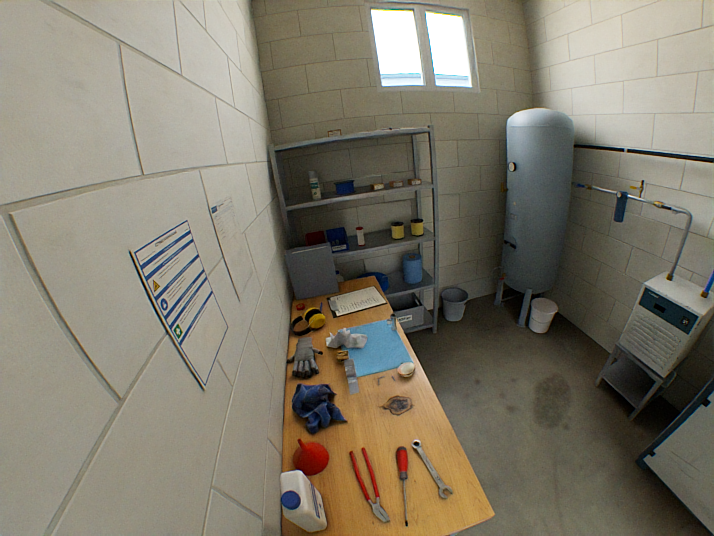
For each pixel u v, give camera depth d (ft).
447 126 6.573
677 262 2.986
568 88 5.009
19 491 0.246
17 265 0.405
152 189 1.195
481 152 7.026
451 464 1.991
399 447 2.195
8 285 0.371
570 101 5.121
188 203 1.634
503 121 6.689
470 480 1.796
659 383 2.926
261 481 1.664
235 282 2.352
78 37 0.532
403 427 2.487
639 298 3.476
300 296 5.288
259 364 2.539
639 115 3.384
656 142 3.211
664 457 2.121
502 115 6.606
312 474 2.072
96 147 0.746
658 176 3.385
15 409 0.316
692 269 2.945
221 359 1.733
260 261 3.459
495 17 5.212
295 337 4.191
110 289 0.808
